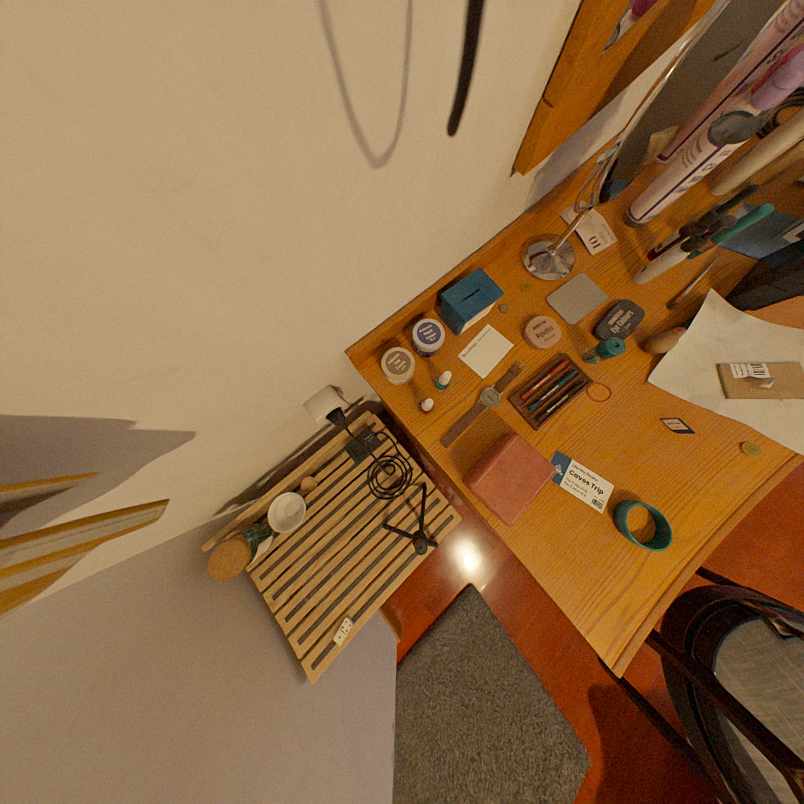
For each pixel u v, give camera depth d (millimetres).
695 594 704
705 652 636
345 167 163
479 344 429
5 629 343
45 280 123
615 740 946
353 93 141
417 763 893
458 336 433
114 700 360
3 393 149
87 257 123
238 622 507
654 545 363
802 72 348
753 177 432
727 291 470
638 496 386
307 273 205
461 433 396
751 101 370
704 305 437
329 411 418
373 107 151
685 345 432
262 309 202
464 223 318
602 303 459
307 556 570
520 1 177
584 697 961
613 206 505
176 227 131
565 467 387
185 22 100
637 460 398
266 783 425
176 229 132
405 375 365
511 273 466
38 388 155
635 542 357
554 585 355
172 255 139
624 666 341
